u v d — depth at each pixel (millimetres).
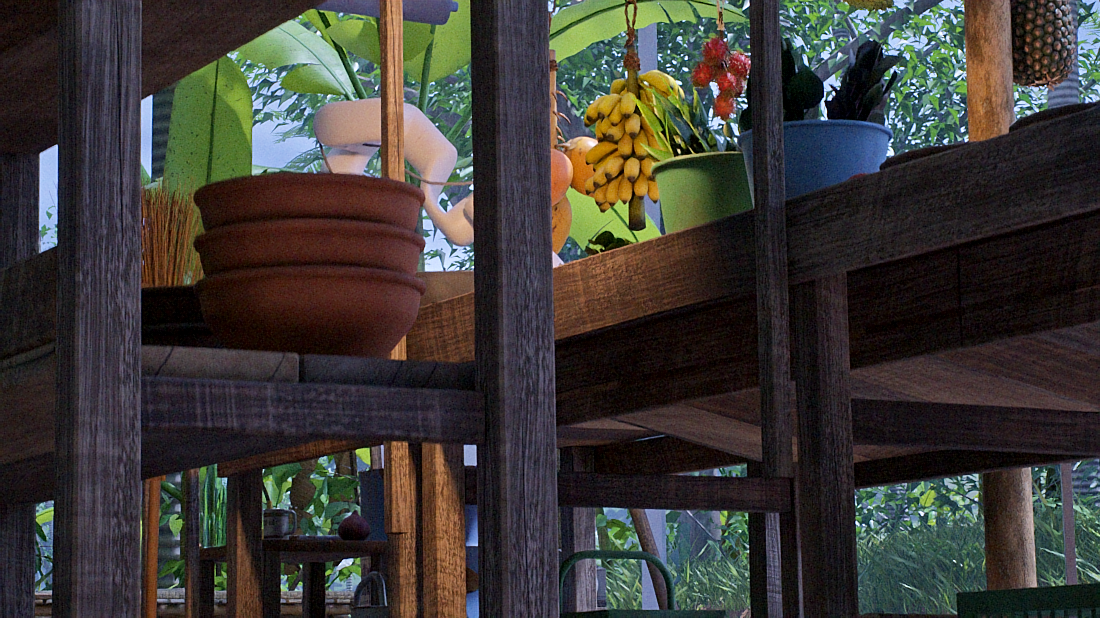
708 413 4651
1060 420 3828
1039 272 3652
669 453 5408
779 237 3633
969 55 4701
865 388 4295
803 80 3870
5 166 3140
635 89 5726
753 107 3674
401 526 4548
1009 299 3701
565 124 28761
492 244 2098
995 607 3525
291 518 10390
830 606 3582
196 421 1968
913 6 28161
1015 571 4550
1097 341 3808
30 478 2771
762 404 3616
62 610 1899
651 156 5738
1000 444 3770
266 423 1996
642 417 4767
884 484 4787
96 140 1935
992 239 3720
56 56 2689
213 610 5685
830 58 28421
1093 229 3564
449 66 10757
